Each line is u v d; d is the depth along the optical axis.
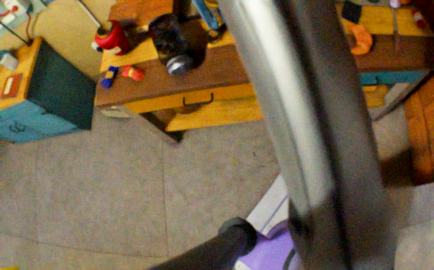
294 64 0.139
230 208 1.500
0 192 1.837
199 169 1.589
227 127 1.631
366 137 0.164
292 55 0.137
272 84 0.158
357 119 0.158
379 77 0.883
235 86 0.920
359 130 0.160
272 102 0.166
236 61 0.859
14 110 1.212
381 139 1.455
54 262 1.567
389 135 1.451
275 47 0.144
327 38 0.140
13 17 0.918
